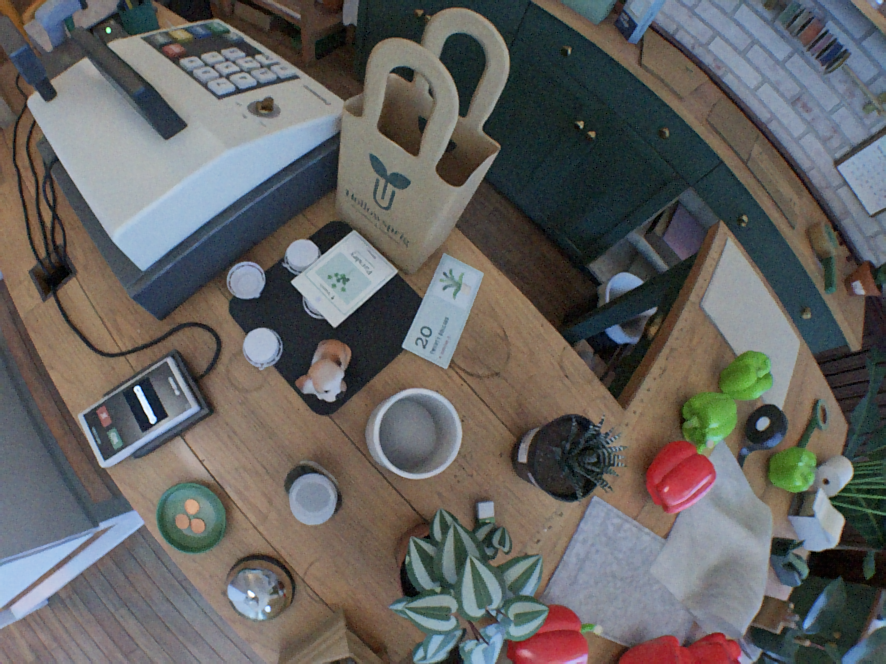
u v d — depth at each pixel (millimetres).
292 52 1924
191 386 466
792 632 272
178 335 511
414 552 308
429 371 495
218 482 458
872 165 430
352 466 463
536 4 838
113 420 441
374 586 419
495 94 306
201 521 437
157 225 384
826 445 442
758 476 443
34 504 505
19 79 693
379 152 374
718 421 404
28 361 1435
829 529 326
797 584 331
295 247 522
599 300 1186
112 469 460
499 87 297
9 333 1470
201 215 425
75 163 376
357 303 498
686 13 695
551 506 440
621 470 467
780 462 409
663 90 718
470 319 514
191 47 465
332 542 436
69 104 407
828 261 541
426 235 422
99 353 498
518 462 431
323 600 416
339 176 467
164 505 435
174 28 490
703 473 375
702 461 384
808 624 398
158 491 453
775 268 700
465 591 237
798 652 668
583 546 435
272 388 491
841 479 356
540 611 224
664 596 398
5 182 599
